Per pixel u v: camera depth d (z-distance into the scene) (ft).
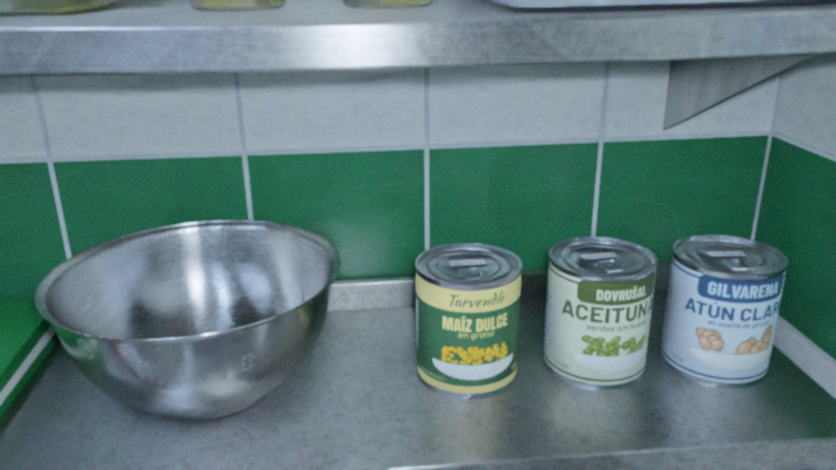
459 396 2.239
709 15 1.598
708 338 2.250
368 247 2.777
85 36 1.481
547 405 2.205
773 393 2.258
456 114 2.628
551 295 2.302
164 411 1.991
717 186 2.837
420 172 2.692
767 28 1.620
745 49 1.631
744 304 2.181
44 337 2.477
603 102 2.670
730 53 1.631
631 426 2.106
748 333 2.217
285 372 2.071
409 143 2.649
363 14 1.717
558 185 2.767
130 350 1.822
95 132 2.522
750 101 2.727
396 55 1.556
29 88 2.450
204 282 2.572
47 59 1.489
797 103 2.617
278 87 2.530
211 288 2.575
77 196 2.594
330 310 2.794
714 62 2.320
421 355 2.295
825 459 2.077
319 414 2.175
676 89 2.586
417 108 2.606
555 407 2.195
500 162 2.711
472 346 2.174
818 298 2.553
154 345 1.809
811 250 2.577
